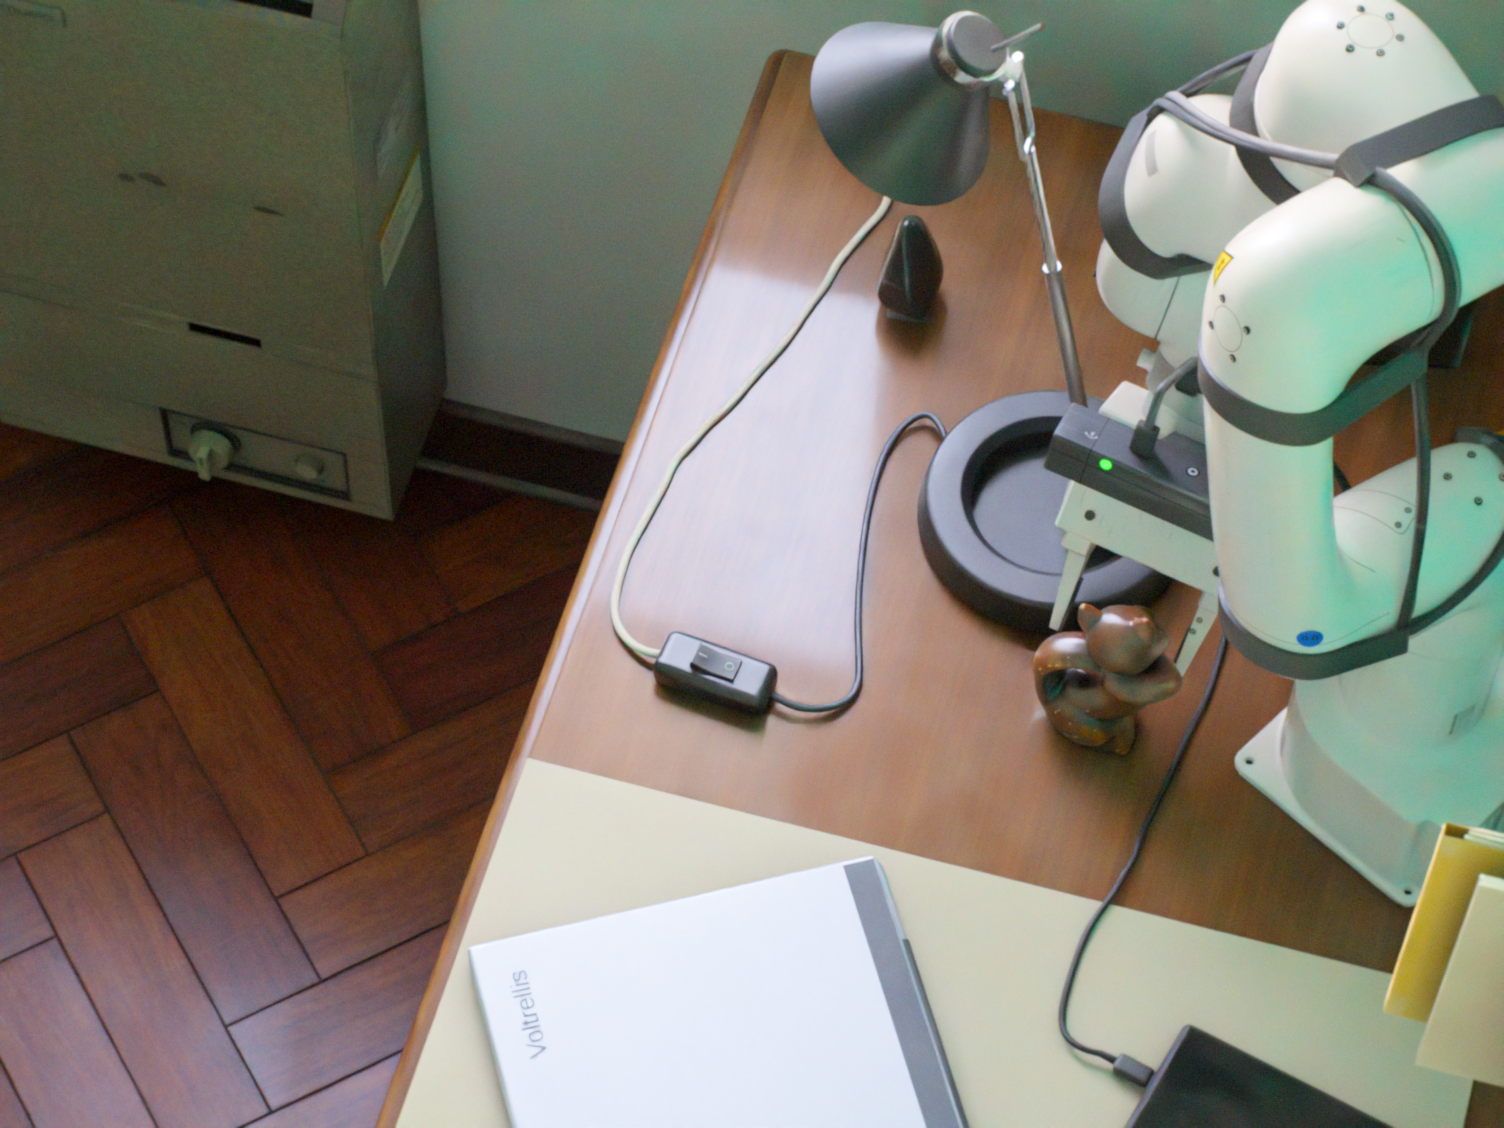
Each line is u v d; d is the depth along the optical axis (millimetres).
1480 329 2414
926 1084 2124
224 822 3054
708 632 2293
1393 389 1907
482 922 2190
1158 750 2257
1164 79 2619
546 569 3179
